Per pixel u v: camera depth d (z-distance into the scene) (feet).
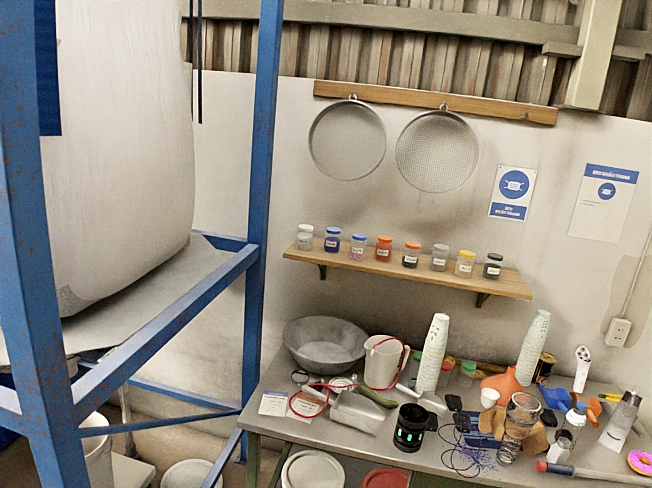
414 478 4.250
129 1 3.270
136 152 3.492
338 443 4.277
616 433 4.379
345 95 5.289
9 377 6.818
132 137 3.422
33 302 2.081
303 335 6.015
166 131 3.877
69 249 3.102
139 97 3.463
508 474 4.029
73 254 3.136
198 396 7.039
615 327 5.347
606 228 5.118
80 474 2.615
